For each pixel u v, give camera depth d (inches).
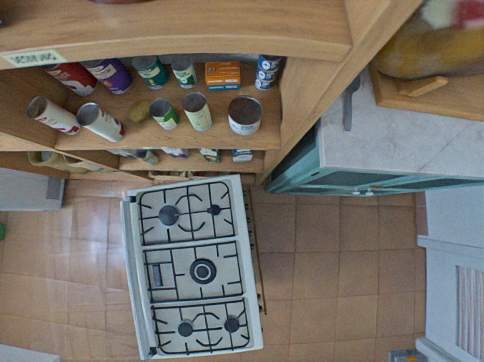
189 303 20.90
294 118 13.43
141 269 21.14
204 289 21.15
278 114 18.67
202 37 5.72
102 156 26.32
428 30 7.48
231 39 5.81
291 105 14.19
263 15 5.77
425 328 43.51
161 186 22.49
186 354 19.82
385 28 4.72
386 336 43.42
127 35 5.64
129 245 20.29
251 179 45.70
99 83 19.19
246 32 5.65
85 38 5.64
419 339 42.69
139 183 48.60
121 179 45.51
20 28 5.76
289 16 5.78
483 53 7.46
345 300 44.80
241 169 30.73
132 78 19.10
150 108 15.84
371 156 13.28
